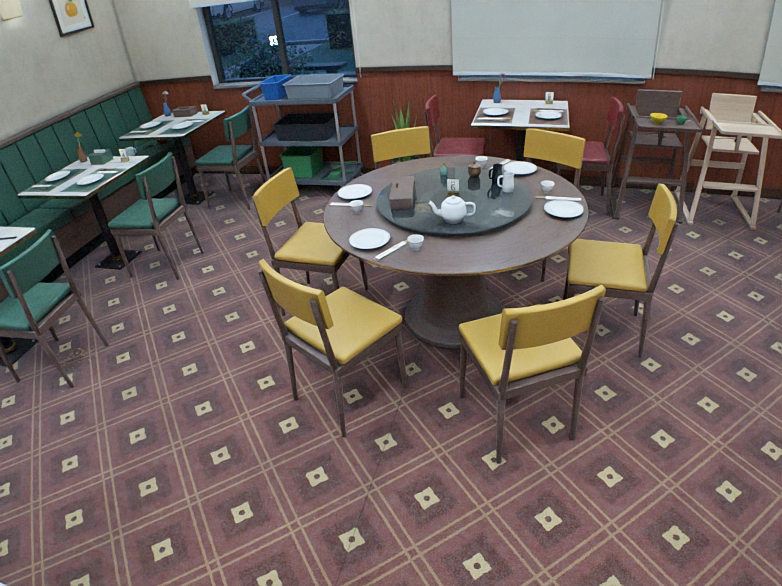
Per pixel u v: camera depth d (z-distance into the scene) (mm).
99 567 1934
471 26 3930
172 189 5146
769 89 3561
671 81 3773
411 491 2149
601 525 1937
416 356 2838
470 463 2239
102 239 4320
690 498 1980
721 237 3589
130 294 3604
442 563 1879
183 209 3755
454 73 4175
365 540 1982
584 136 4221
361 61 4356
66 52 4183
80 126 4344
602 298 1822
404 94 4431
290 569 1902
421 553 1919
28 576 1900
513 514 2018
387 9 4044
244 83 4783
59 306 2772
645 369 2600
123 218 3569
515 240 2299
